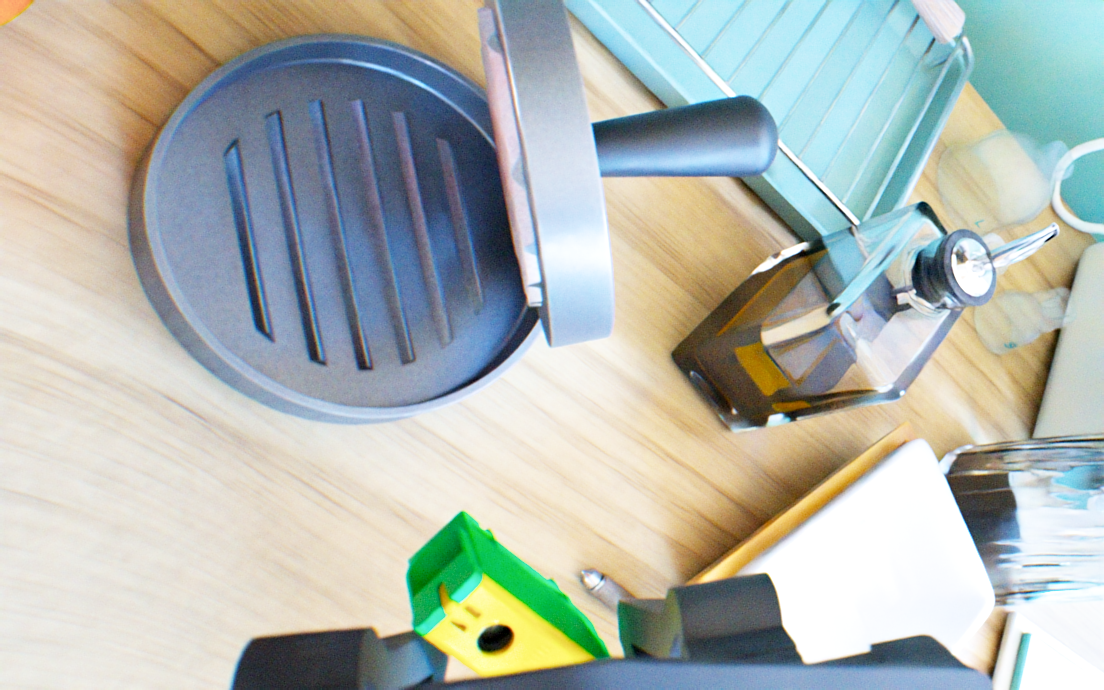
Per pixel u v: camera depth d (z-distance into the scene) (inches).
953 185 22.38
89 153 10.54
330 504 11.62
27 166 10.20
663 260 16.06
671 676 5.97
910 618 16.97
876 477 15.92
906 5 21.64
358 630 6.80
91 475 9.98
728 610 7.66
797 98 17.17
